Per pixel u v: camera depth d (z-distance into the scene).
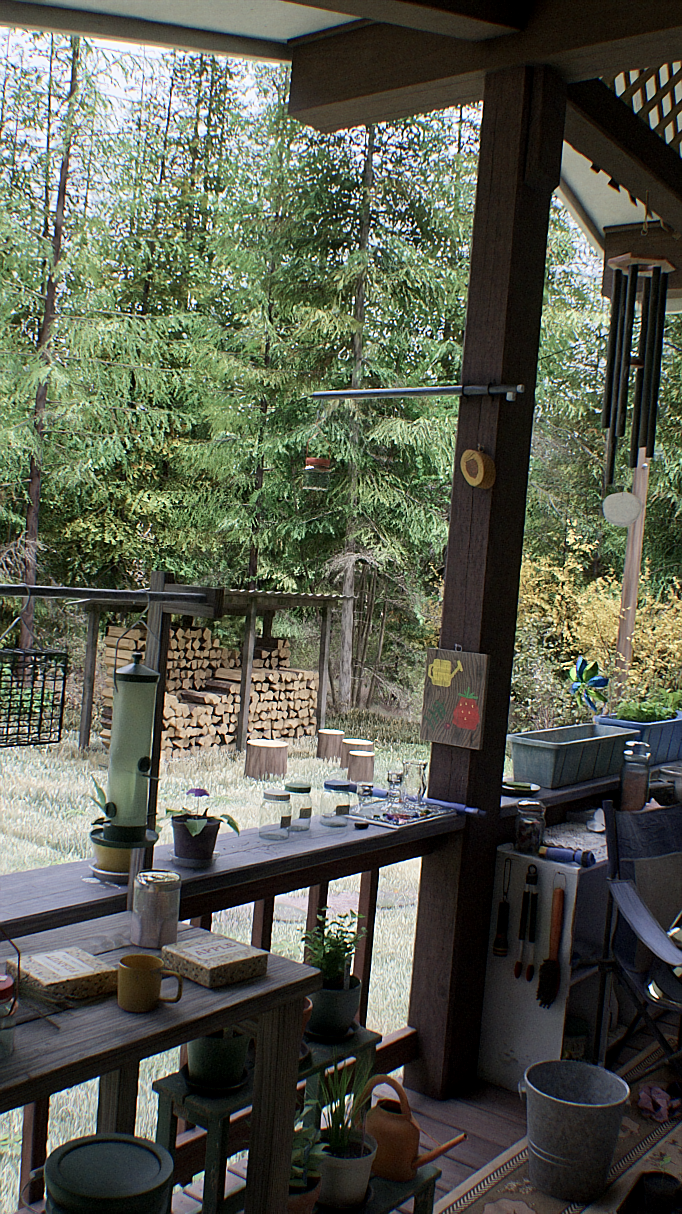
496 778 3.196
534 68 3.041
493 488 3.068
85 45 18.044
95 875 2.188
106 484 21.061
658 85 3.997
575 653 20.654
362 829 2.809
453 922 3.104
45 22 2.810
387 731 17.508
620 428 3.840
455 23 2.842
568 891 3.126
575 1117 2.590
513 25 2.964
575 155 4.863
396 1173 2.223
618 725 4.175
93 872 2.193
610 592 20.508
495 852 3.228
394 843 2.815
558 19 2.948
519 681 18.680
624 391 3.836
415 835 2.890
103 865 2.180
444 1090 3.116
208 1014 1.570
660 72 4.249
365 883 3.001
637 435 3.973
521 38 3.012
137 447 22.409
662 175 3.813
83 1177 1.705
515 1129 2.981
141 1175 1.725
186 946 1.741
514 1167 2.767
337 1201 2.099
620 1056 3.514
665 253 5.167
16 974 1.596
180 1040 1.528
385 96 3.310
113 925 1.915
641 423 3.842
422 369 19.744
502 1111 3.081
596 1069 2.801
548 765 3.584
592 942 3.407
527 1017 3.189
